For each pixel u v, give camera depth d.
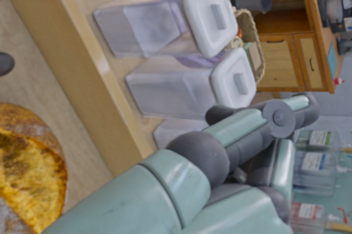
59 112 0.473
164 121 0.638
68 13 0.405
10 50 0.422
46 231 0.076
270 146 0.134
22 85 0.431
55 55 0.448
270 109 0.125
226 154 0.105
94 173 0.515
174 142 0.103
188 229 0.082
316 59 2.472
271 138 0.121
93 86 0.453
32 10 0.422
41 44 0.447
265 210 0.095
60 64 0.454
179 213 0.083
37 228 0.332
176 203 0.084
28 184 0.340
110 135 0.493
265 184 0.109
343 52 2.833
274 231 0.092
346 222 1.981
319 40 2.359
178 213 0.083
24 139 0.341
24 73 0.435
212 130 0.110
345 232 2.184
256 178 0.112
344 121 3.349
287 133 0.125
